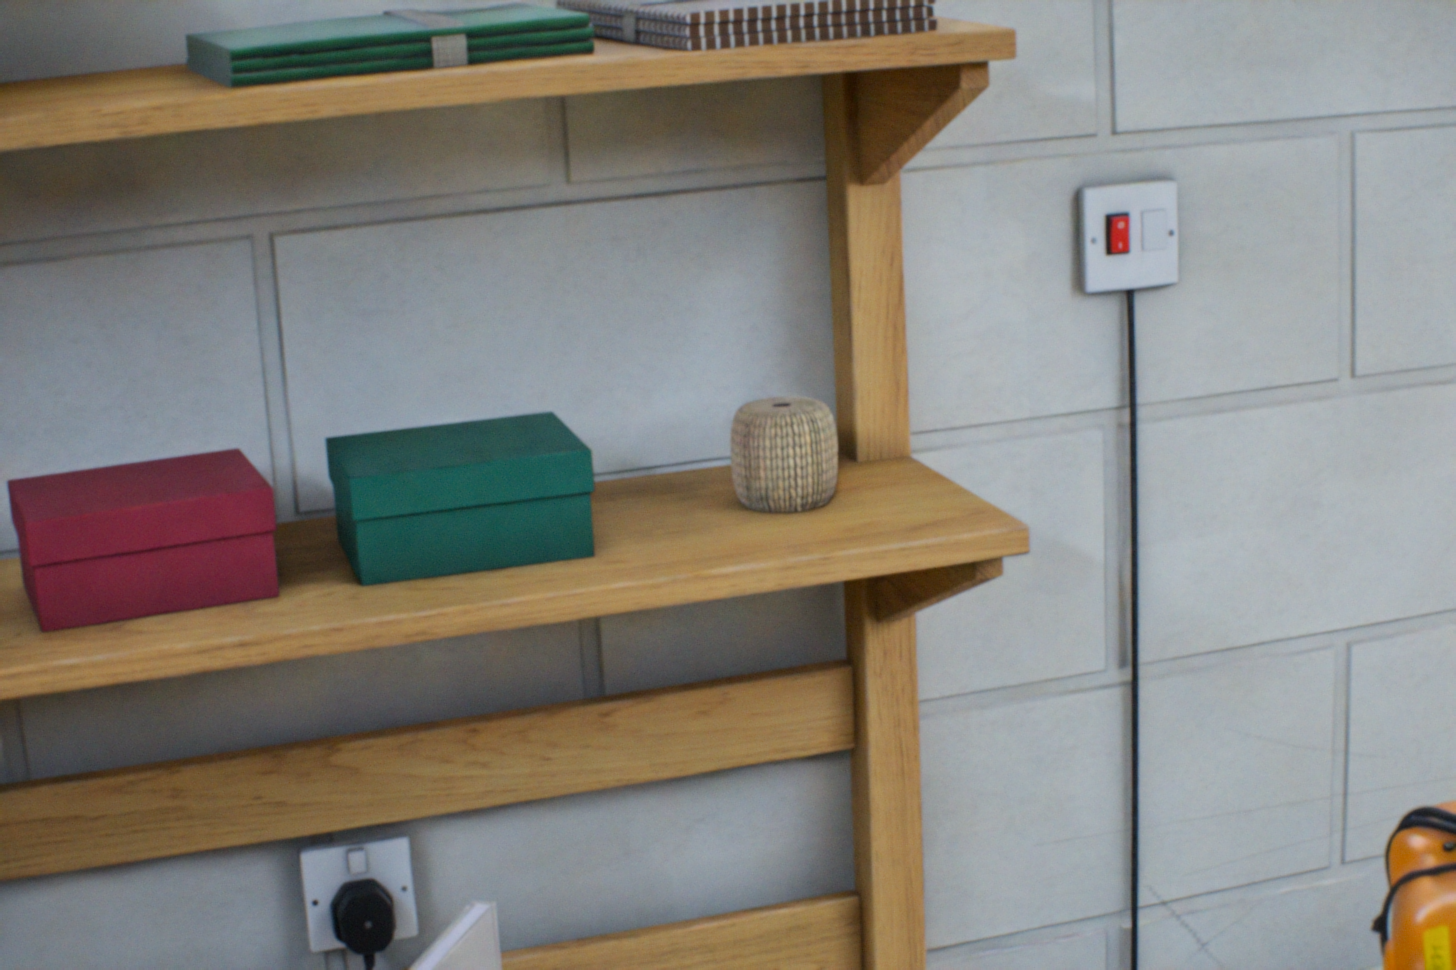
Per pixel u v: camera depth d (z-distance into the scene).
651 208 1.922
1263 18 2.044
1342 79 2.079
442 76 1.558
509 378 1.918
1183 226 2.064
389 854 1.941
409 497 1.685
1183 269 2.073
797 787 2.073
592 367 1.937
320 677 1.927
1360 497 2.178
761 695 1.993
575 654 1.986
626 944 2.011
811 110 1.943
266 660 1.609
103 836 1.855
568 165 1.896
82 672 1.573
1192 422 2.109
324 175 1.840
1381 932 1.086
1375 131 2.102
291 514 1.894
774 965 2.057
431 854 1.988
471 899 2.007
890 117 1.815
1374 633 2.220
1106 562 2.118
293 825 1.899
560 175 1.898
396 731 1.915
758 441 1.803
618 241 1.920
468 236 1.883
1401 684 2.238
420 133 1.854
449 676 1.958
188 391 1.845
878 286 1.917
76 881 1.903
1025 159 2.010
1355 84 2.084
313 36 1.588
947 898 2.142
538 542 1.720
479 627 1.648
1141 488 2.108
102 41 1.767
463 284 1.890
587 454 1.712
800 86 1.936
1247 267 2.091
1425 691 2.249
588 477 1.716
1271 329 2.112
